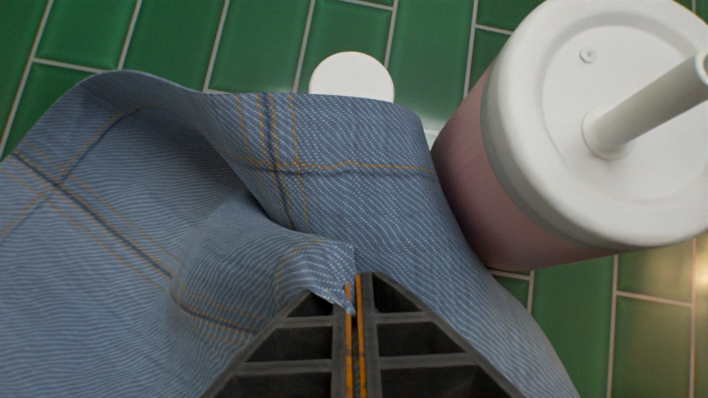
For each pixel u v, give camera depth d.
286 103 0.159
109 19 0.273
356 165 0.163
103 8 0.274
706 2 0.315
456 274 0.173
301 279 0.112
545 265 0.189
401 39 0.287
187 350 0.199
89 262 0.243
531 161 0.132
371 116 0.167
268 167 0.164
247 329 0.155
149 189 0.254
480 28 0.294
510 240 0.171
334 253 0.117
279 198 0.169
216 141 0.176
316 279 0.109
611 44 0.146
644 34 0.148
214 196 0.255
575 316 0.264
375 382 0.085
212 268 0.153
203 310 0.167
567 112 0.140
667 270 0.274
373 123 0.167
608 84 0.143
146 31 0.273
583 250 0.150
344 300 0.105
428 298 0.171
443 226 0.173
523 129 0.134
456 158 0.177
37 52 0.265
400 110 0.175
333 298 0.106
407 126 0.175
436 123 0.279
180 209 0.253
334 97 0.163
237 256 0.142
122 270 0.244
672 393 0.260
